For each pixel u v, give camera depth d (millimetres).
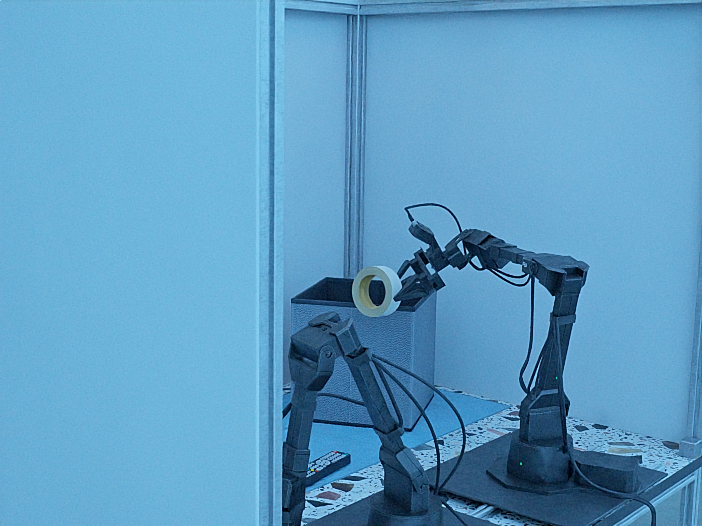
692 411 2369
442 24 2723
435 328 2733
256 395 1236
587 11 2459
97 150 1374
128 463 1412
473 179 2719
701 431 2361
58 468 1523
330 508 2041
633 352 2489
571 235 2557
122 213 1356
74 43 1378
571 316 2049
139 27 1290
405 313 2444
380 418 1724
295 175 2793
